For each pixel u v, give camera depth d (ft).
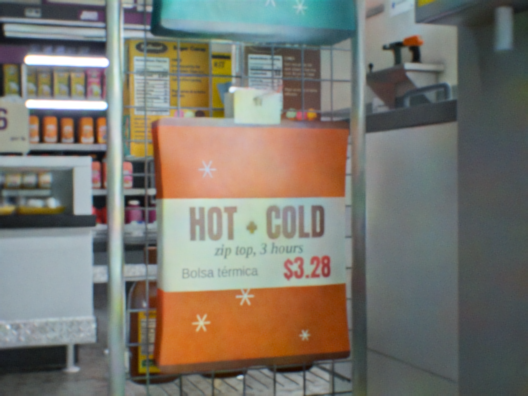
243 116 4.076
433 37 14.233
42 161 11.471
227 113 4.214
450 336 4.208
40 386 10.419
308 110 4.450
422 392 4.470
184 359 3.983
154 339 4.100
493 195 3.604
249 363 4.094
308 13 4.089
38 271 11.465
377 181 4.932
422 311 4.463
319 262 4.192
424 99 14.528
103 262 19.193
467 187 3.789
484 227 3.669
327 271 4.211
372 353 5.013
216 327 4.022
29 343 11.065
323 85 18.567
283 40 4.226
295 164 4.150
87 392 10.098
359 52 4.493
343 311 4.256
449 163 4.202
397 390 4.728
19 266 11.381
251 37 4.169
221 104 22.843
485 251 3.663
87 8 18.935
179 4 3.881
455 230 4.157
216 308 4.018
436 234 4.324
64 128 20.321
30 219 11.361
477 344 3.727
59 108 21.367
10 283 11.344
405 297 4.633
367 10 16.528
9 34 18.467
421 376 4.479
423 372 4.462
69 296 11.604
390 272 4.792
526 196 3.394
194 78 4.637
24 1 21.797
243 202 4.055
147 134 4.555
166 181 3.951
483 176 3.672
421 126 4.461
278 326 4.127
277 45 4.389
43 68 20.388
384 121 4.822
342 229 4.252
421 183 4.460
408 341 4.606
